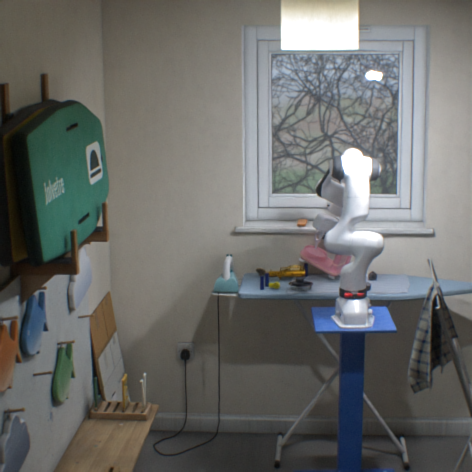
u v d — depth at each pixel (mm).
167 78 4888
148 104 4924
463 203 4896
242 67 4883
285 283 4795
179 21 4824
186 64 4866
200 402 5237
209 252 5058
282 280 4849
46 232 3220
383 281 4803
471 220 4910
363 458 4904
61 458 4019
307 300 5069
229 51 4835
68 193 3522
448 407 5129
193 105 4906
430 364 3166
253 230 4979
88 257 4387
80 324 4360
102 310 4886
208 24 4815
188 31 4830
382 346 5088
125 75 4902
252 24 4797
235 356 5166
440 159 4859
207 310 5125
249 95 5022
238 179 4966
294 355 5137
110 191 5034
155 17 4829
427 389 5117
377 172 4294
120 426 4339
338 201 4675
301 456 4941
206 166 4965
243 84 4952
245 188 5128
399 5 4718
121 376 5056
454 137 4830
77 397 4304
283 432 5218
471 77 4762
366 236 4209
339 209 4772
